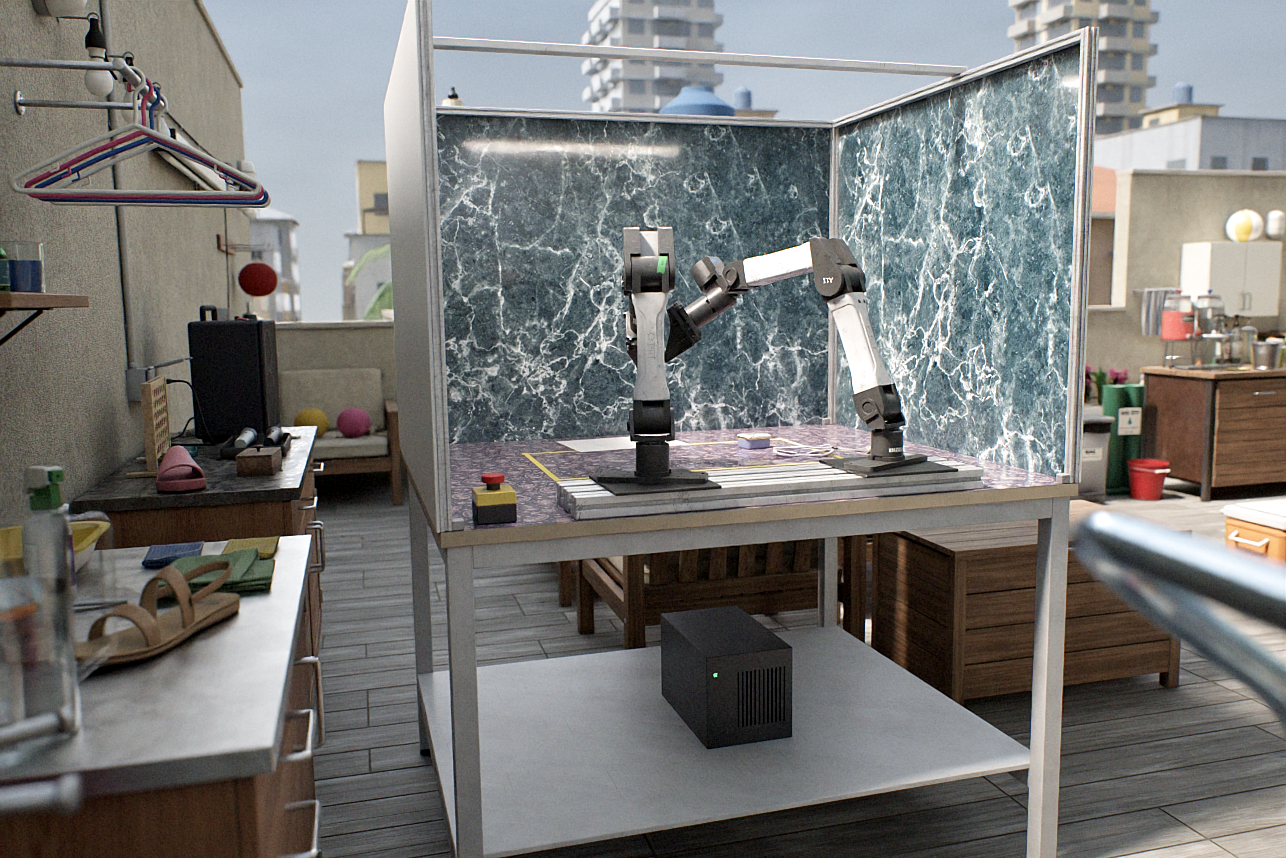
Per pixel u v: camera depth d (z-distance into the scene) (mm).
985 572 2909
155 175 3396
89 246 2494
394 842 2308
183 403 3715
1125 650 3076
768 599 3233
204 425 2986
